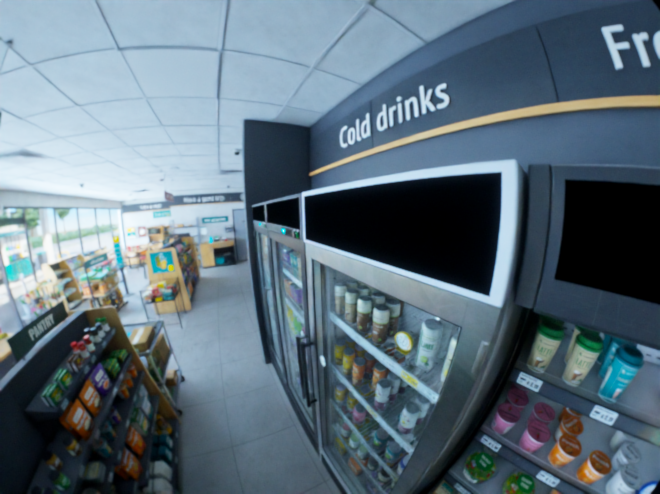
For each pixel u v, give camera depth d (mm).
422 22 610
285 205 946
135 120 1260
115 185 3490
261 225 1540
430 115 863
